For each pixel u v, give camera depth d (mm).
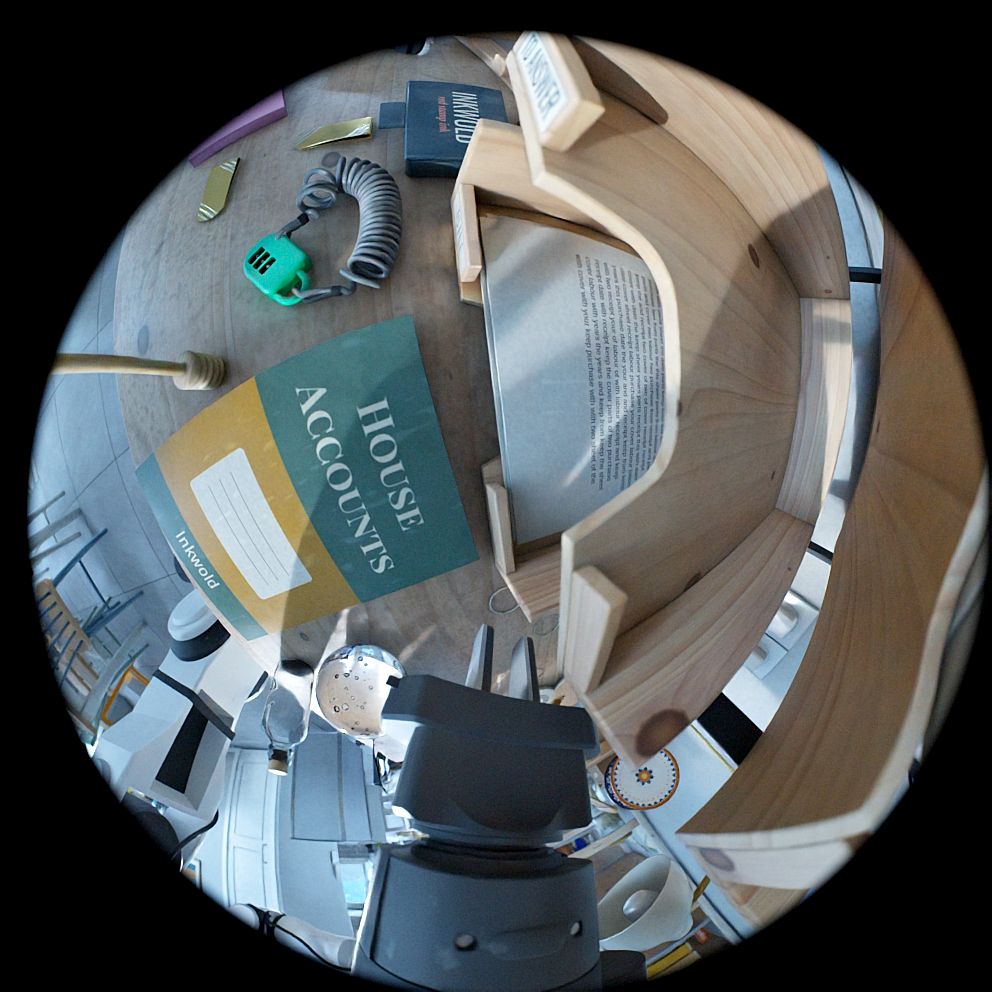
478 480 159
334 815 606
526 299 107
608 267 110
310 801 623
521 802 58
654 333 143
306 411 91
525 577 159
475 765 69
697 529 101
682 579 116
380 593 146
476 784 61
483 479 151
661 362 156
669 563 100
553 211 82
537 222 89
